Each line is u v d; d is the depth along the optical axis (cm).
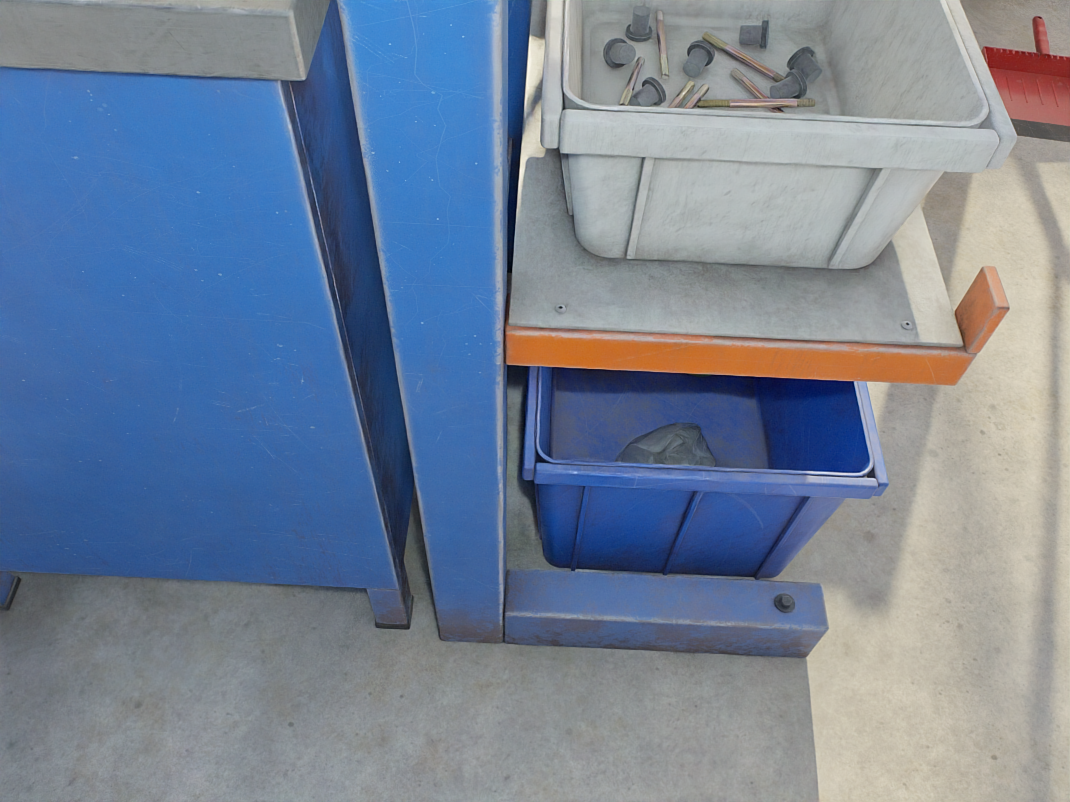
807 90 80.0
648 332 64.2
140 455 80.8
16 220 57.5
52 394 73.4
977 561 120.6
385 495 89.7
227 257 59.5
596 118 54.0
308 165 54.8
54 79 48.7
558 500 100.4
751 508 100.2
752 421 132.3
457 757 104.1
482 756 104.2
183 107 49.9
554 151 74.9
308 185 54.9
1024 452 131.0
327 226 60.2
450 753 104.3
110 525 92.5
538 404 97.0
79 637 111.1
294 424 75.7
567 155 64.3
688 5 84.6
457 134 48.8
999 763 105.4
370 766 103.2
